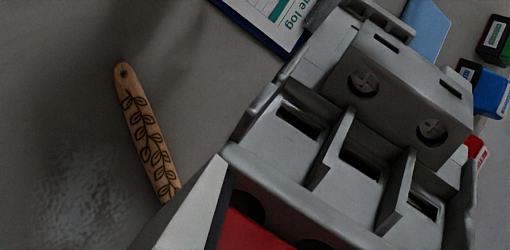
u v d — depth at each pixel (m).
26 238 0.391
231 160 0.082
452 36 0.582
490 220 0.613
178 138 0.438
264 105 0.087
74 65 0.371
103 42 0.377
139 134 0.402
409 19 0.511
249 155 0.084
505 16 0.592
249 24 0.435
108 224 0.428
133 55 0.394
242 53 0.444
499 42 0.586
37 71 0.357
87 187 0.407
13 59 0.344
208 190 0.060
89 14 0.364
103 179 0.413
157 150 0.415
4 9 0.329
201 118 0.444
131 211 0.436
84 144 0.395
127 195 0.429
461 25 0.585
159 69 0.409
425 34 0.525
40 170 0.381
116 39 0.382
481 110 0.560
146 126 0.402
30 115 0.364
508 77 0.676
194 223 0.053
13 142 0.363
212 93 0.441
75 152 0.393
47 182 0.387
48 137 0.377
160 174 0.424
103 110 0.395
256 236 0.079
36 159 0.377
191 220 0.053
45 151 0.379
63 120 0.380
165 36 0.402
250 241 0.078
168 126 0.430
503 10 0.624
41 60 0.356
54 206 0.397
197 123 0.443
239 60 0.445
